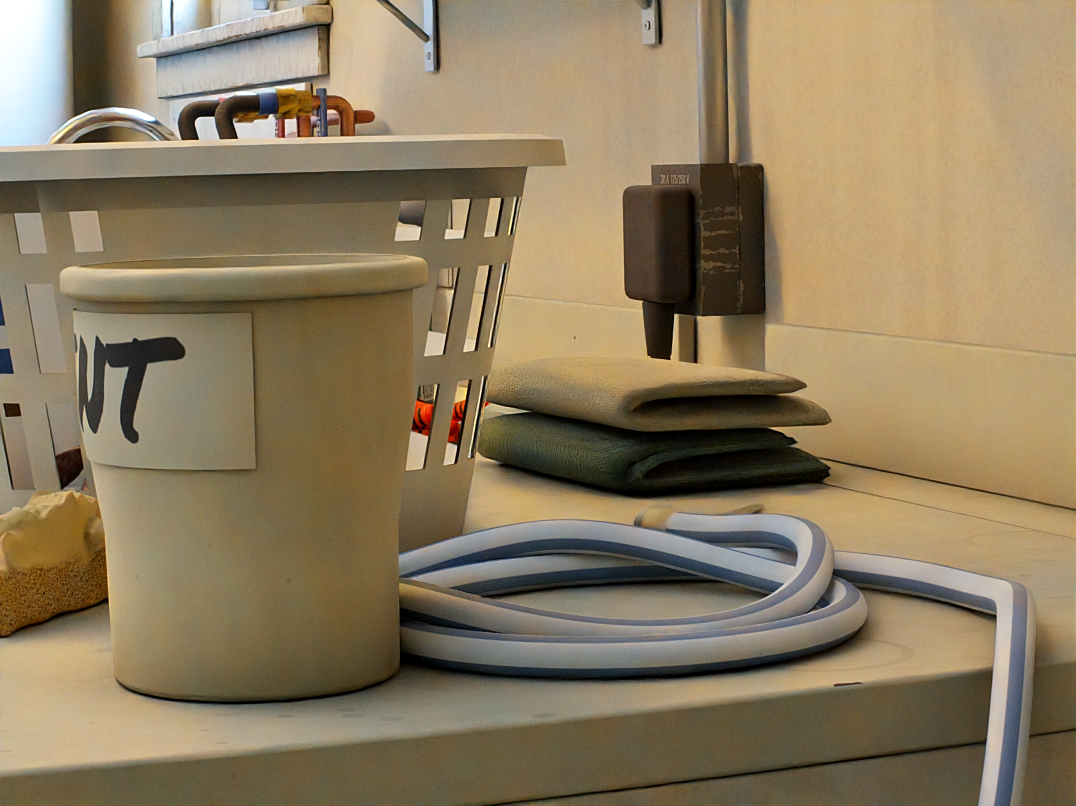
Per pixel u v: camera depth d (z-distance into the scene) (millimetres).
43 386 1275
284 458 994
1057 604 1187
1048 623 1139
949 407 1626
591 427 1682
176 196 1266
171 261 1105
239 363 984
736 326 1937
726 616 1090
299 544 1004
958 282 1640
